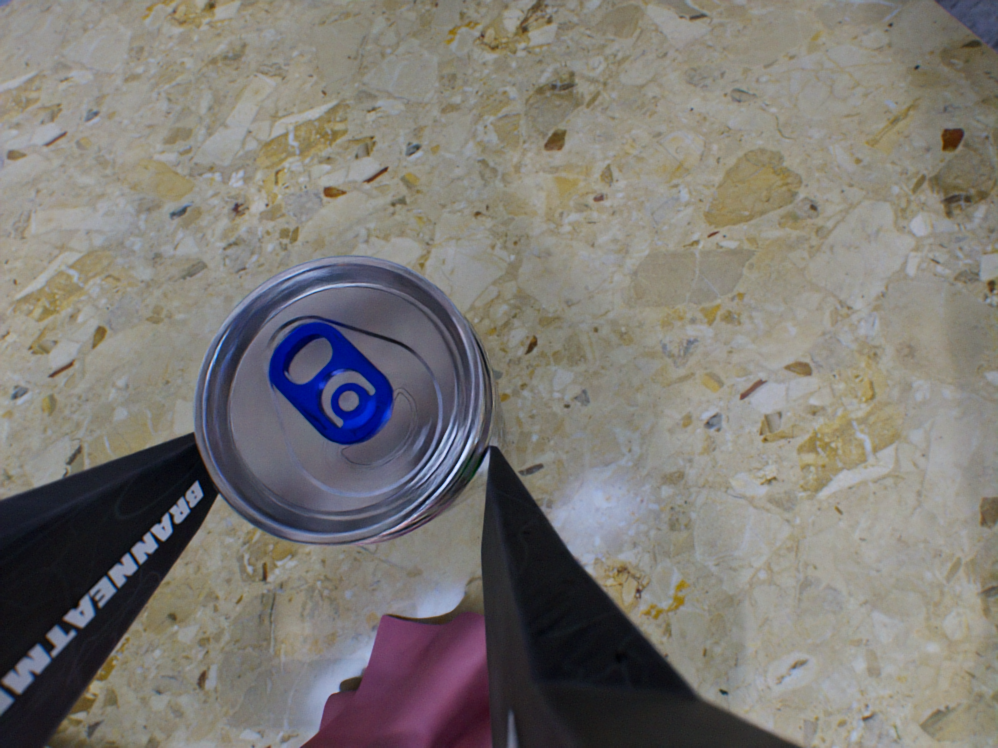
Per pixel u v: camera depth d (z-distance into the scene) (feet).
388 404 0.282
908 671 0.675
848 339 0.785
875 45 0.907
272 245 0.884
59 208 0.929
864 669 0.679
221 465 0.277
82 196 0.932
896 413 0.755
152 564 0.269
